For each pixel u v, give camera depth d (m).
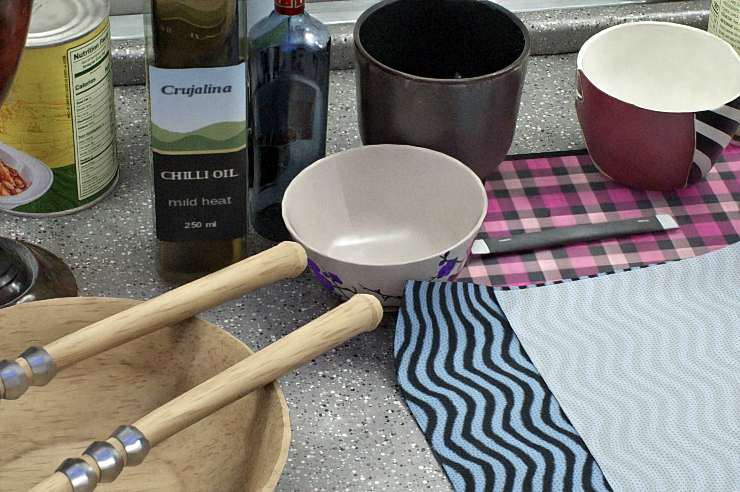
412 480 0.817
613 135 0.964
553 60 1.108
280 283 0.927
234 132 0.873
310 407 0.853
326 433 0.840
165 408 0.745
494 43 0.975
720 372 0.875
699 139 0.957
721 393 0.863
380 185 0.939
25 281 0.896
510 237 0.948
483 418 0.845
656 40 1.018
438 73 0.999
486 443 0.832
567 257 0.947
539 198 0.988
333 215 0.934
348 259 0.929
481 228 0.965
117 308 0.825
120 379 0.832
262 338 0.892
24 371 0.765
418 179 0.935
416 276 0.868
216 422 0.811
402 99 0.919
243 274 0.824
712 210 0.985
